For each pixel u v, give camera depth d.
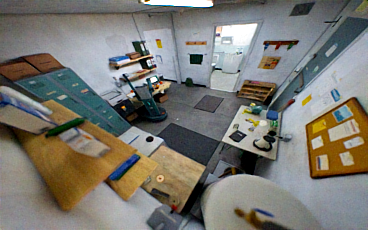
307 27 1.882
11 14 1.162
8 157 0.396
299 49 2.132
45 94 1.314
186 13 2.543
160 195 0.949
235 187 0.564
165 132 2.489
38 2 0.879
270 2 1.861
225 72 4.938
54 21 1.394
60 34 1.477
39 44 1.380
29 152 0.483
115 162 0.415
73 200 0.331
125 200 0.581
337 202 0.525
